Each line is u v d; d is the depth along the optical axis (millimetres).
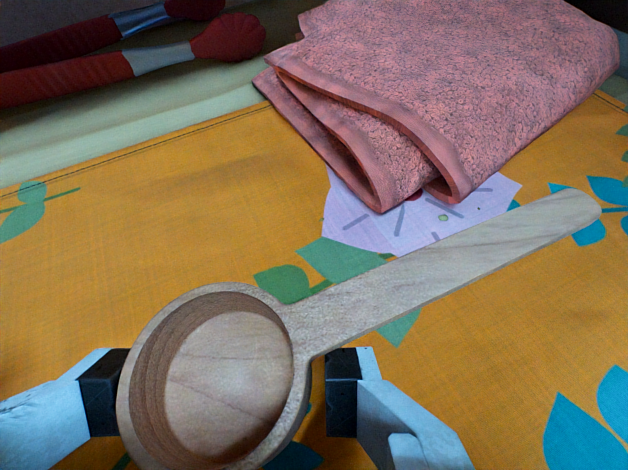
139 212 144
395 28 158
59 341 112
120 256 131
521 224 98
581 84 141
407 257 94
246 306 103
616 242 120
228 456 86
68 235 139
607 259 117
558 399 93
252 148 163
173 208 144
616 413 90
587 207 100
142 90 202
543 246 96
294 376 78
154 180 154
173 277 124
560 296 110
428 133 121
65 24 232
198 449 87
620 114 160
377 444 71
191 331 104
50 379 105
